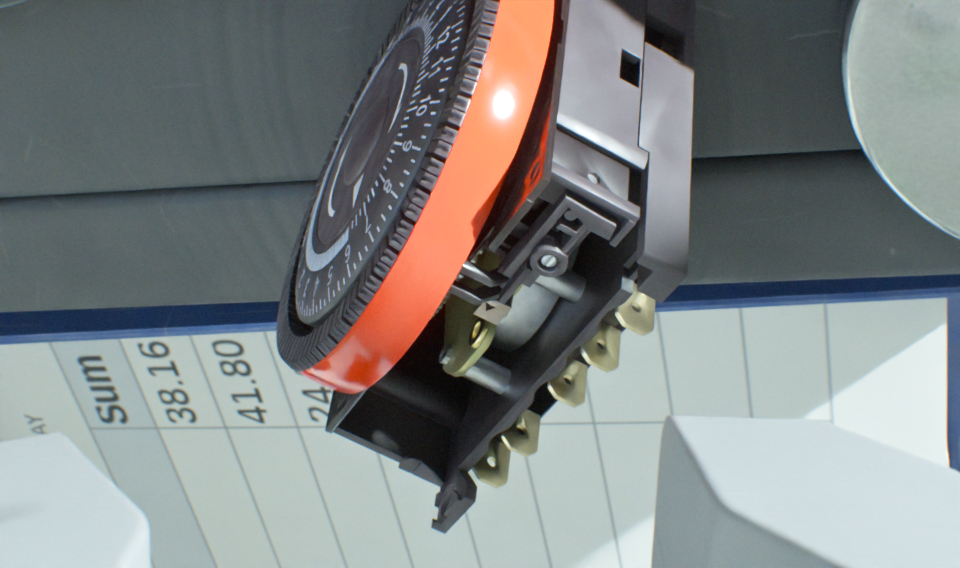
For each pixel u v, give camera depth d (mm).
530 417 281
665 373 481
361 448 520
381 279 243
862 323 458
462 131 238
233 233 339
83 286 355
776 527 99
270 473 534
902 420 480
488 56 242
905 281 402
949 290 397
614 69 254
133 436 532
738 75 297
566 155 240
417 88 254
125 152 329
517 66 243
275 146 322
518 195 238
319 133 319
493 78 241
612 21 261
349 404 274
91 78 318
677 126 254
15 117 327
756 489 107
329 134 319
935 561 93
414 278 242
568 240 241
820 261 322
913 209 295
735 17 289
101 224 342
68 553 93
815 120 301
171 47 310
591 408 495
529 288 268
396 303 244
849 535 98
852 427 484
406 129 251
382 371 254
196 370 508
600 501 521
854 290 403
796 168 309
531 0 251
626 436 501
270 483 538
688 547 114
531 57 245
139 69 315
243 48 308
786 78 296
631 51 259
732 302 409
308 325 282
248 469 535
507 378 276
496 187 240
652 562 133
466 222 240
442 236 240
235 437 525
